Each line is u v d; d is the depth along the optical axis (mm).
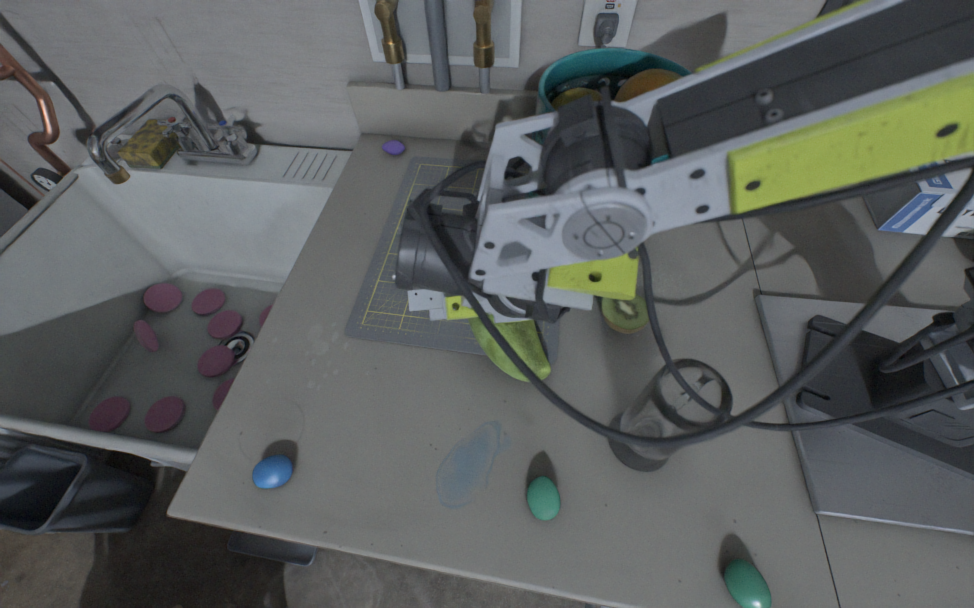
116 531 1198
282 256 953
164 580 1168
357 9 624
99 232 873
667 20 569
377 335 521
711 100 196
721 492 409
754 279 546
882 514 385
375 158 720
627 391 470
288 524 410
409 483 426
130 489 1209
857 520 391
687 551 383
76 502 1053
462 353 505
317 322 539
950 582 362
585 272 263
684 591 367
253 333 950
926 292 524
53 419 817
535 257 234
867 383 443
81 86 832
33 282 768
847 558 375
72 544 1228
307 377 497
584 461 430
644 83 368
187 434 826
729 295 534
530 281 270
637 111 222
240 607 1125
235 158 785
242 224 885
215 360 903
